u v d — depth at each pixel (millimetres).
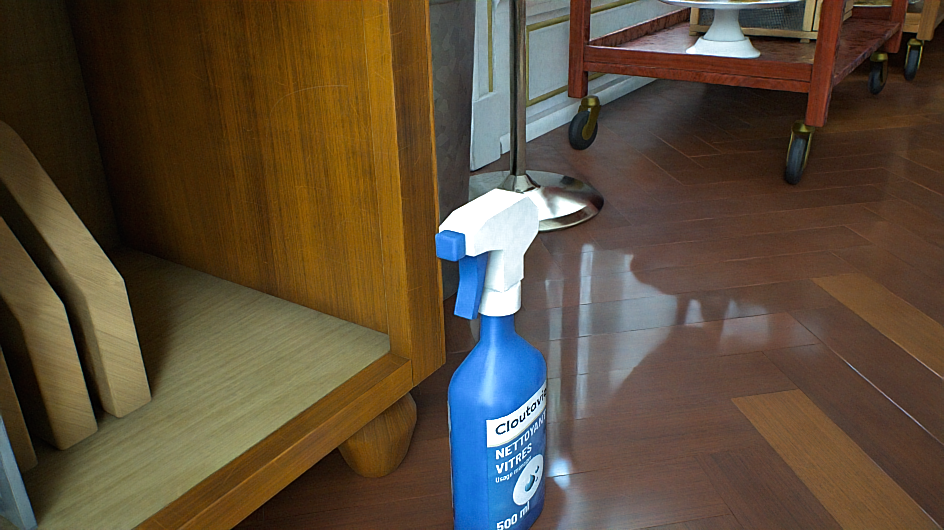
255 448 537
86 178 817
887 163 1419
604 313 942
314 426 558
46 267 547
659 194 1306
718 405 768
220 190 731
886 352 847
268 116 657
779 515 631
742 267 1046
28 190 543
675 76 1382
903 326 895
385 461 670
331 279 687
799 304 949
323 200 656
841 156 1463
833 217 1195
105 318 545
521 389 558
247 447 538
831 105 1804
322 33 589
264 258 731
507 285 535
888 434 720
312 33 595
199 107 704
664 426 740
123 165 807
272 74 636
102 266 546
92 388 577
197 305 731
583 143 1525
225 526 502
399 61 543
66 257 535
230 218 738
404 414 663
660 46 1589
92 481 511
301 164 655
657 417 753
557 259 1085
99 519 479
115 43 739
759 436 723
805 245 1104
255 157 685
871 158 1447
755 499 648
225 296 746
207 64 676
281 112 646
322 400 587
